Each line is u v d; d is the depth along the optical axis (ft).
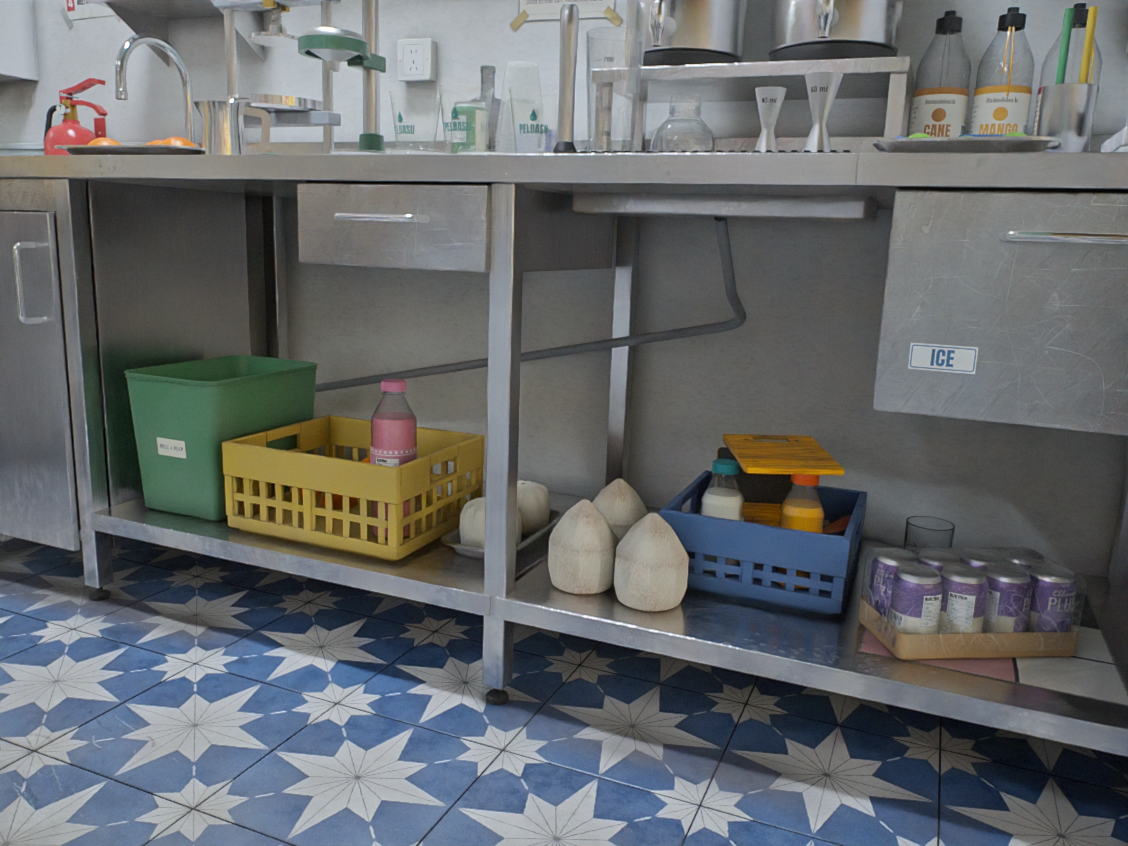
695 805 3.942
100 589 5.870
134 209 5.732
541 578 4.852
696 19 4.824
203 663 5.060
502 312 4.298
